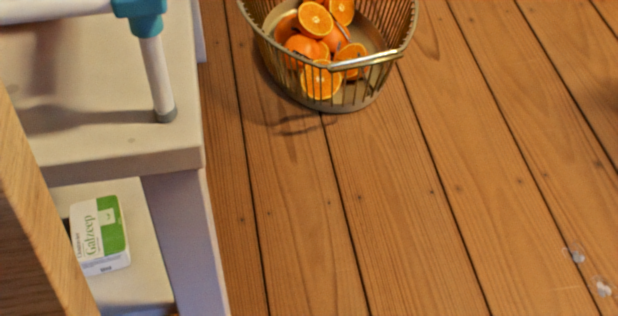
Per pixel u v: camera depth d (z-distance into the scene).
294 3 1.438
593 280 1.018
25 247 0.392
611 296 1.000
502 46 1.364
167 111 0.558
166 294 0.831
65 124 0.566
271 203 1.118
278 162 1.175
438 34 1.391
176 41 0.633
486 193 1.126
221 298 0.728
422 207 1.109
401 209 1.107
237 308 0.996
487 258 1.045
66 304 0.444
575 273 1.026
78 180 0.558
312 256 1.051
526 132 1.213
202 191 0.600
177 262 0.669
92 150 0.547
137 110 0.576
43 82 0.600
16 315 0.441
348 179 1.149
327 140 1.208
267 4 1.463
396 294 1.007
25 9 0.465
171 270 0.677
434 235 1.073
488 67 1.325
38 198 0.408
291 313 0.989
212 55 1.358
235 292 1.013
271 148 1.196
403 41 1.146
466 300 0.999
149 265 0.858
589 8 1.440
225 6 1.462
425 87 1.291
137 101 0.583
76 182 0.559
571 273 1.026
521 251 1.052
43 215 0.414
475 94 1.277
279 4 1.415
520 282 1.017
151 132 0.559
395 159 1.176
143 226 0.897
